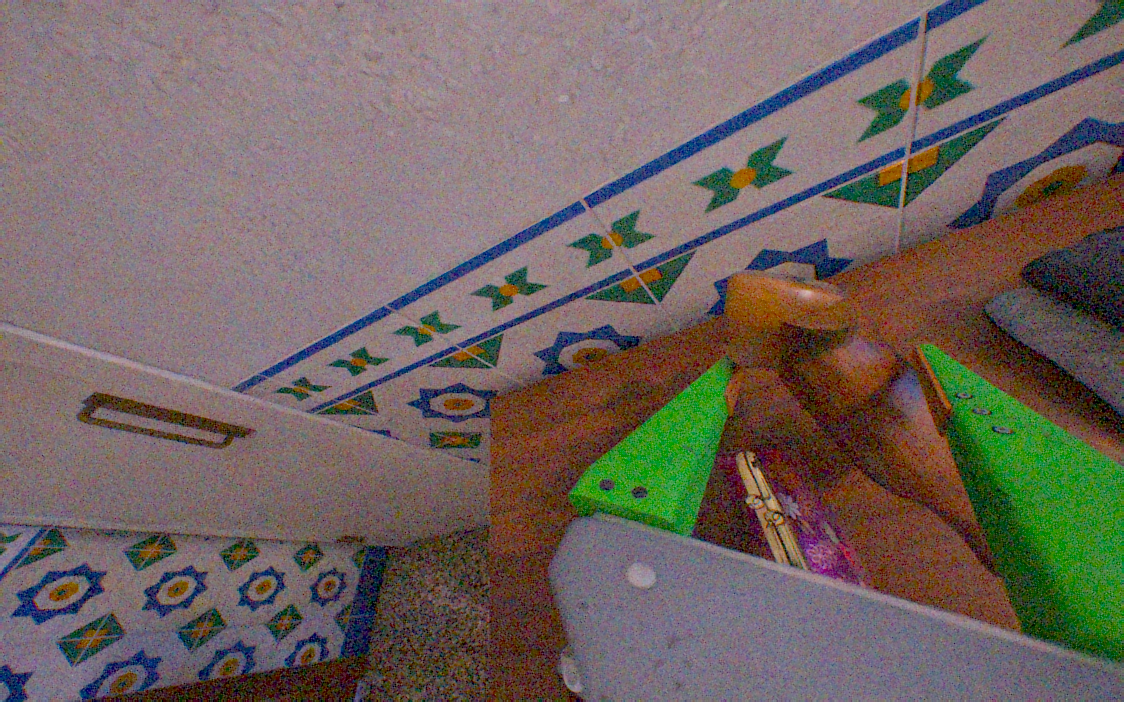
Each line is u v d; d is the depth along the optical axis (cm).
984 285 26.0
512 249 28.7
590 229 27.7
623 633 6.6
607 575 7.7
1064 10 19.0
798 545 15.3
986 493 7.9
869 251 32.0
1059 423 19.8
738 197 26.5
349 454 62.0
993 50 20.2
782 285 13.3
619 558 7.9
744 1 18.0
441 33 18.0
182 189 23.2
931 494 13.4
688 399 13.5
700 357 34.3
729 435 28.3
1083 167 26.8
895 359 13.8
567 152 23.3
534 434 38.6
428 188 24.5
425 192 24.7
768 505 16.6
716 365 15.6
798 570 7.5
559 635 25.3
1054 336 20.4
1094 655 5.4
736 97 21.5
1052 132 24.4
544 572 28.7
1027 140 24.7
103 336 33.5
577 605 7.3
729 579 6.9
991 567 11.6
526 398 42.9
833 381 14.2
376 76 19.2
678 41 19.1
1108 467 7.4
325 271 29.5
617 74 20.0
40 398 41.1
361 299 32.4
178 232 25.6
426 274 30.6
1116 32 20.0
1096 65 21.3
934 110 22.6
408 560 131.0
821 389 14.6
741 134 22.8
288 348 37.1
